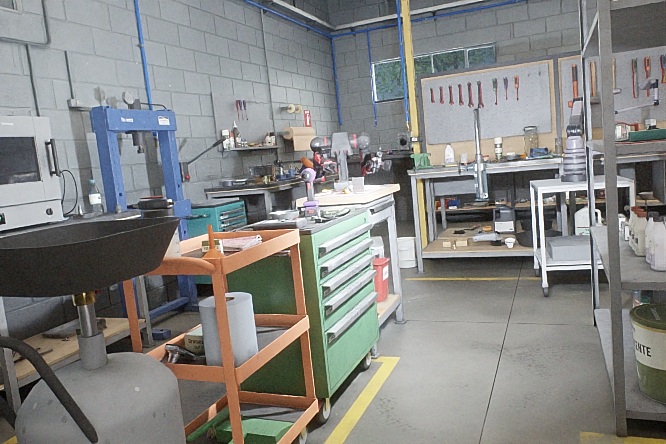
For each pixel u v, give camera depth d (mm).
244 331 1695
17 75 3294
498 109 4758
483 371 2567
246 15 5828
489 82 4753
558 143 4295
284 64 6606
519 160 4287
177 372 1668
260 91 6028
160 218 1460
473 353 2796
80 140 3708
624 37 2301
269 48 6270
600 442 1893
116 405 1220
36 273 1111
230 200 4597
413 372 2637
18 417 1247
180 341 1948
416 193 4566
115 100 4018
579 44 6821
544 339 2886
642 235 2151
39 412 1209
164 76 4542
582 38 2829
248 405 2172
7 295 1189
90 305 1320
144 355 1431
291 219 2286
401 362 2775
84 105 3750
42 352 2883
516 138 4757
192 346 1884
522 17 7023
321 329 2116
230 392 1597
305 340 2056
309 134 6738
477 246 4609
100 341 1329
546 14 6912
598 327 2709
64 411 1195
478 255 4447
